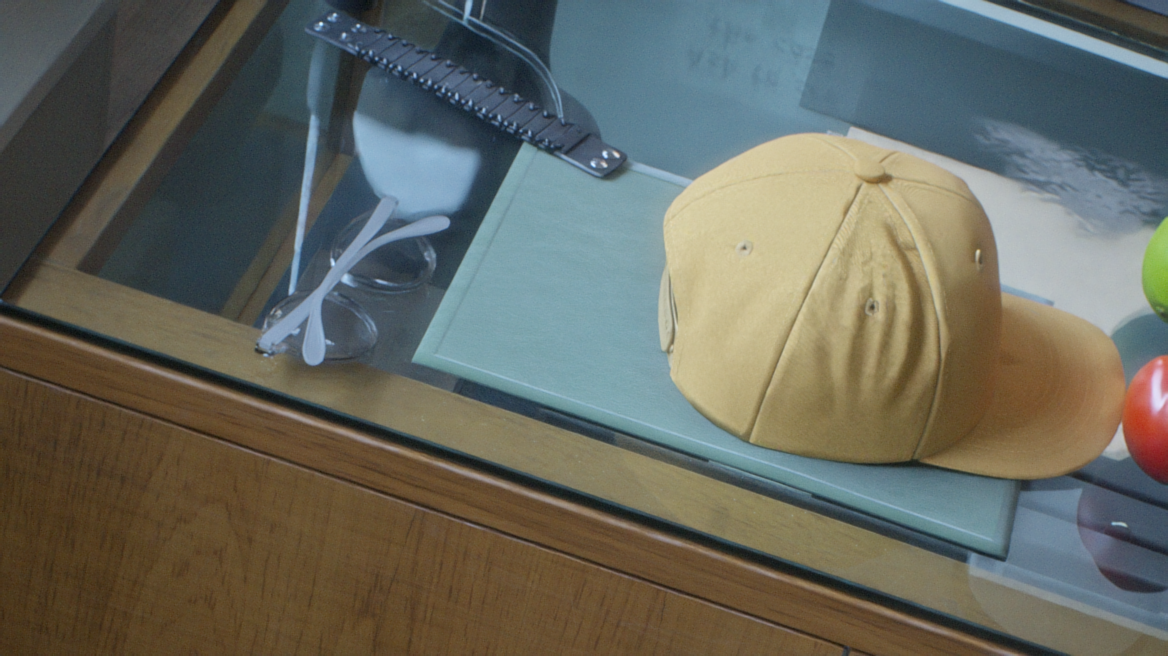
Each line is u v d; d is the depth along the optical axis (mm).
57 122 2127
